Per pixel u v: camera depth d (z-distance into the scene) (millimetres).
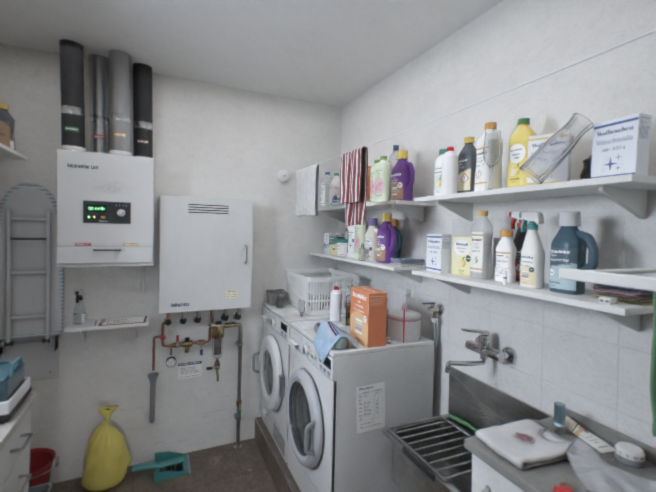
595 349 1277
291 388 2077
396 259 1970
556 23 1415
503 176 1610
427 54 2073
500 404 1601
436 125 1997
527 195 1352
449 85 1914
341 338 1858
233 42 2038
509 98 1590
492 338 1655
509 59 1594
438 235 1689
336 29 1876
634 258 1178
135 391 2509
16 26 1981
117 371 2462
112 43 2107
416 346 1867
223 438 2754
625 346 1199
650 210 1143
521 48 1544
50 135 2274
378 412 1788
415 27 1844
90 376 2404
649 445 1148
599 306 1023
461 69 1841
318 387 1830
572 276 690
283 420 2323
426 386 1901
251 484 2345
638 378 1170
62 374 2345
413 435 1656
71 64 2096
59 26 1957
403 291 2249
